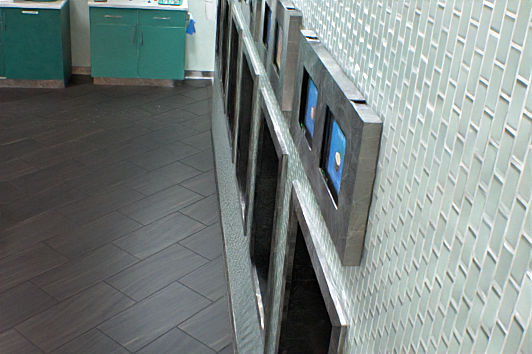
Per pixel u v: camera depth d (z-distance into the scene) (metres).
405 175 0.916
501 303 0.636
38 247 4.083
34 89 6.757
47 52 6.613
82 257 4.023
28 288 3.691
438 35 0.805
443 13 0.792
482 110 0.687
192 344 3.381
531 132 0.589
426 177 0.839
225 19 4.546
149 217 4.539
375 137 1.023
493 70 0.661
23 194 4.690
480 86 0.690
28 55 6.602
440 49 0.799
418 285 0.859
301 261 1.774
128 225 4.418
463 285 0.724
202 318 3.582
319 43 1.446
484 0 0.683
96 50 6.826
